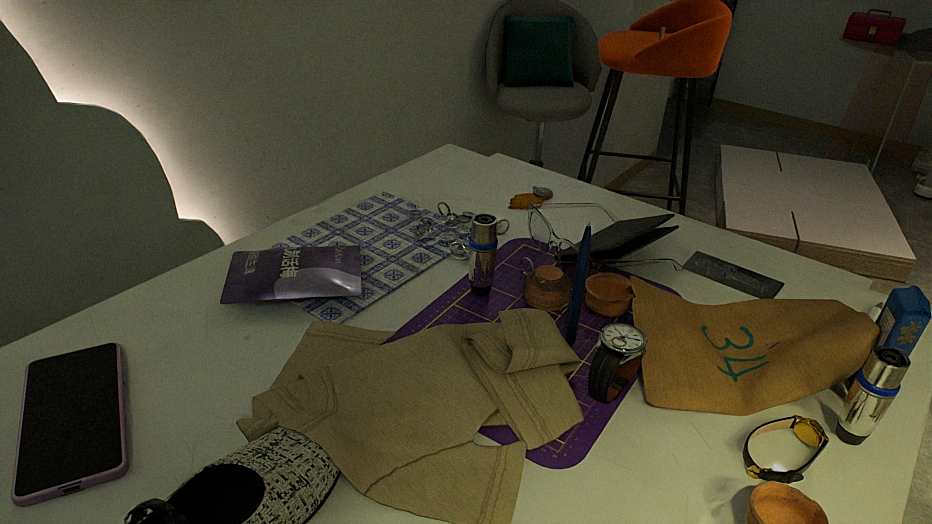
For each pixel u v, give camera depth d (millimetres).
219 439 515
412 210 832
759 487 456
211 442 513
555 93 2282
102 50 1321
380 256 744
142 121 1442
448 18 2135
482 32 2309
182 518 376
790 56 3533
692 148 3373
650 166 3164
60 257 1351
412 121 2183
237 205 1735
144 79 1411
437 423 531
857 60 3346
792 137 3552
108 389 544
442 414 536
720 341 637
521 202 866
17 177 1230
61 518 452
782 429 544
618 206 873
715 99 3880
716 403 558
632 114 2768
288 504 435
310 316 651
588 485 490
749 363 601
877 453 526
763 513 466
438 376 563
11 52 1148
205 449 507
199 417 534
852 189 2782
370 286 694
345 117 1930
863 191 2769
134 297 668
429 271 726
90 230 1381
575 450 515
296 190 1883
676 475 501
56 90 1281
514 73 2304
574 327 598
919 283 2370
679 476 500
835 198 2702
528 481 491
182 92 1492
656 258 765
